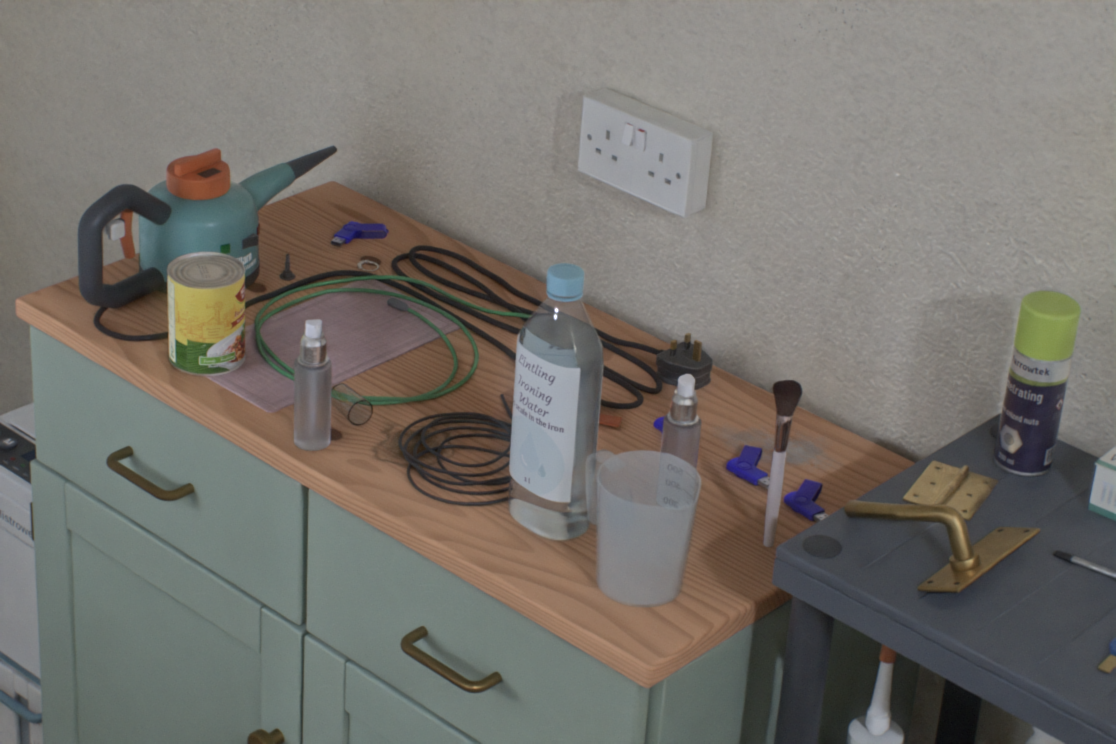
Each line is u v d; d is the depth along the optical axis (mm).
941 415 2422
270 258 2728
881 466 2425
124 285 2601
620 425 2463
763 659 2266
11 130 3381
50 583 2780
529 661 2237
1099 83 2173
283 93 2953
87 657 2794
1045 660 1995
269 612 2503
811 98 2399
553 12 2599
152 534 2611
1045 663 1991
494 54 2682
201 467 2496
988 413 2381
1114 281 2232
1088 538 2153
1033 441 2215
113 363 2530
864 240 2413
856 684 2428
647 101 2549
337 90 2883
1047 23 2188
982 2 2227
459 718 2340
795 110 2418
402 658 2370
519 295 2679
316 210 2836
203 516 2524
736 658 2227
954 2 2248
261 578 2489
